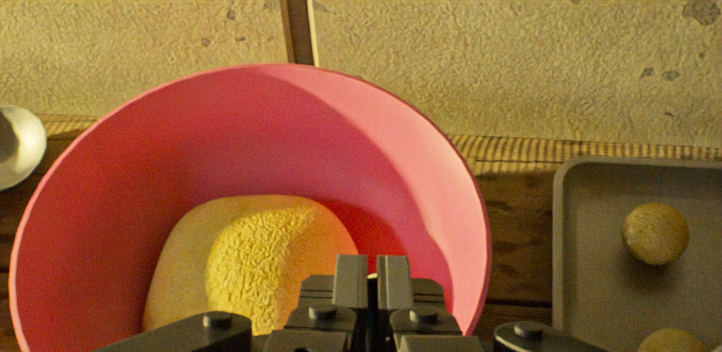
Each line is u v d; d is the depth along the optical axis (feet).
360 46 2.684
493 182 2.643
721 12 2.487
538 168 2.661
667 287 2.451
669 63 2.627
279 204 2.413
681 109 2.746
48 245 2.322
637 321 2.407
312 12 2.613
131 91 2.900
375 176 2.529
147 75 2.844
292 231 2.340
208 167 2.577
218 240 2.329
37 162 2.661
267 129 2.567
